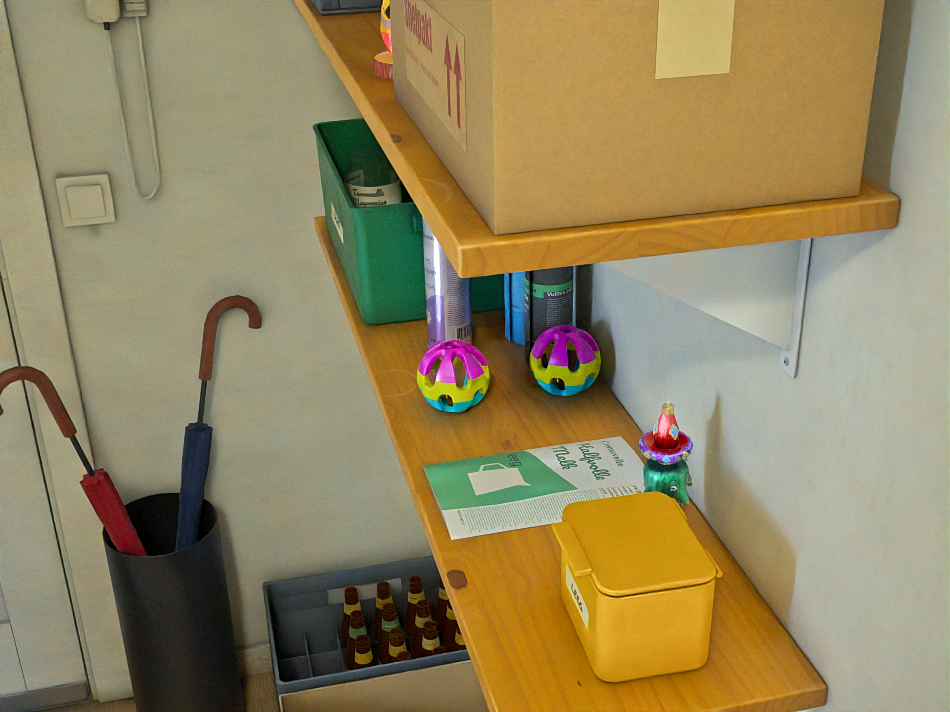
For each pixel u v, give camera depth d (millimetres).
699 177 762
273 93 1989
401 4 949
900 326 818
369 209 1521
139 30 1879
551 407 1405
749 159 765
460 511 1207
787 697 980
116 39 1892
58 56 1882
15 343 2082
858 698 942
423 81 900
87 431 2163
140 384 2160
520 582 1115
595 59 710
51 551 2265
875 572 892
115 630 2361
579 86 715
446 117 836
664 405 1099
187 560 2093
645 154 745
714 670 1006
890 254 818
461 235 748
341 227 1690
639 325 1321
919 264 786
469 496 1234
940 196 755
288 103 2002
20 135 1907
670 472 1113
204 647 2187
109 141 1958
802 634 1025
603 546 1000
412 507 2421
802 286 937
